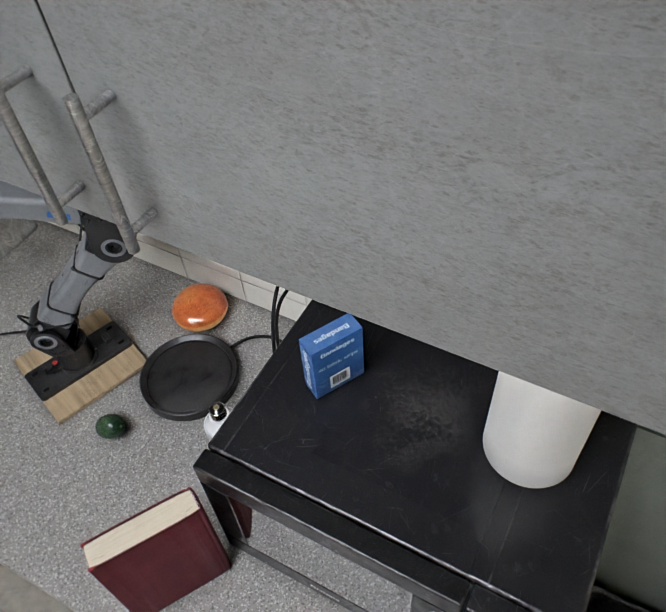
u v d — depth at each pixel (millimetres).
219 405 1036
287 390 877
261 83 456
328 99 436
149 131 556
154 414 1190
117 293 1384
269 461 813
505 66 360
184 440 1153
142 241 1383
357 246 531
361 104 426
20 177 729
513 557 724
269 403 866
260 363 1250
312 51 415
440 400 855
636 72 329
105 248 1006
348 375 868
